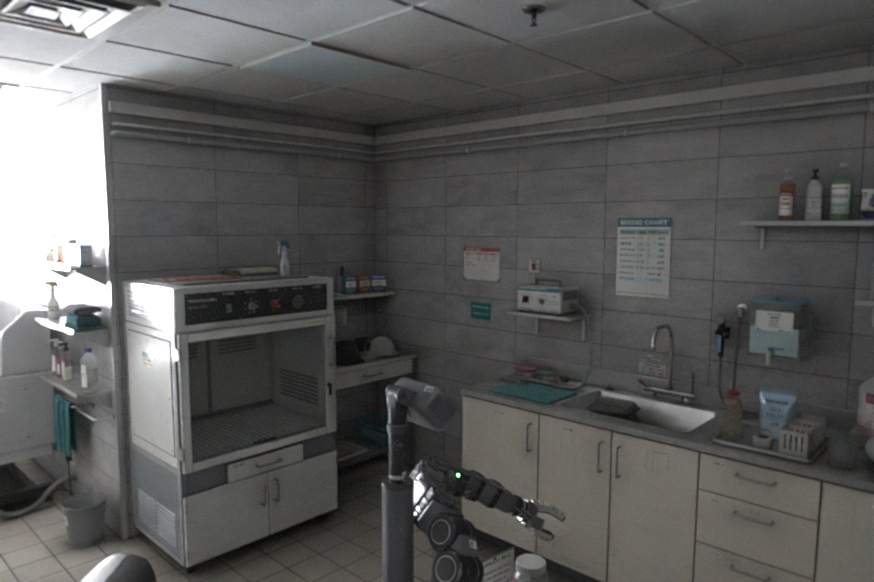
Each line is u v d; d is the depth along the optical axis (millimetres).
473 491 1314
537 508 1393
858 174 2664
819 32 2432
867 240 2659
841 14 2223
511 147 3846
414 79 3255
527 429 3174
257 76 3192
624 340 3465
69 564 3318
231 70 3069
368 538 3625
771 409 2635
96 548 3488
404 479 1014
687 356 3230
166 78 3231
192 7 2184
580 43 2607
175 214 3676
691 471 2647
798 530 2376
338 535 3659
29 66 2976
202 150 3767
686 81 3133
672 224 3235
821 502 2317
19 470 4303
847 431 2739
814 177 2696
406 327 4655
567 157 3628
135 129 3477
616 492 2897
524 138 3822
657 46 2642
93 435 3808
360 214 4691
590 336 3450
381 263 4795
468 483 1296
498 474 3374
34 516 3867
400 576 1013
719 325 3044
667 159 3228
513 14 2255
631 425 2835
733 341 3068
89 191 3557
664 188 3250
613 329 3506
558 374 3749
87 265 3408
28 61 2896
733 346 3069
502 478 3357
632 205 3377
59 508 3982
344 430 4725
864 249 2669
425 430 4595
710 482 2595
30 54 2768
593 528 2994
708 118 3074
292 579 3196
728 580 2571
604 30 2433
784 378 2921
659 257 3290
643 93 3290
